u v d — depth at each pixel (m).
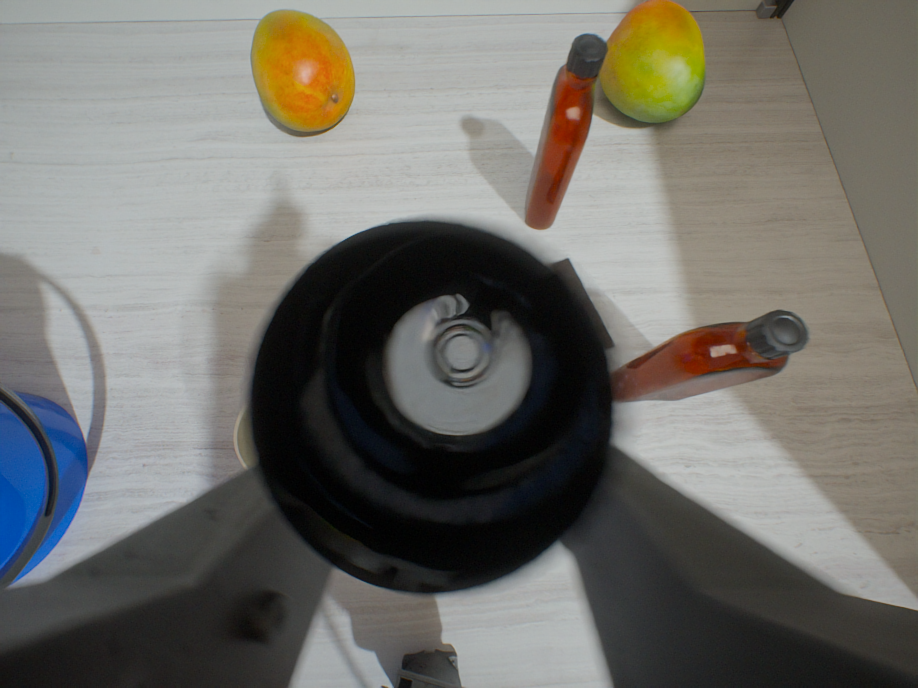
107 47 0.605
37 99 0.576
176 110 0.574
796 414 0.463
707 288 0.507
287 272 0.505
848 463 0.448
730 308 0.499
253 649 0.053
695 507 0.056
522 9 0.629
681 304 0.500
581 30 0.629
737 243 0.526
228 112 0.574
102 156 0.550
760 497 0.437
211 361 0.471
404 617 0.400
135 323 0.483
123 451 0.441
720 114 0.586
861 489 0.441
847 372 0.478
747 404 0.466
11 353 0.470
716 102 0.592
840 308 0.502
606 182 0.550
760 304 0.502
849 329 0.494
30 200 0.529
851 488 0.441
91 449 0.441
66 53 0.601
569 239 0.524
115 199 0.531
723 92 0.598
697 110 0.587
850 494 0.439
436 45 0.616
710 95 0.596
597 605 0.068
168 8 0.605
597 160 0.560
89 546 0.414
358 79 0.595
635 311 0.496
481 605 0.404
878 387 0.474
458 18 0.633
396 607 0.402
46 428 0.406
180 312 0.488
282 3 0.606
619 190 0.546
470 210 0.534
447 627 0.398
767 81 0.605
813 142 0.574
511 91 0.593
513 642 0.395
